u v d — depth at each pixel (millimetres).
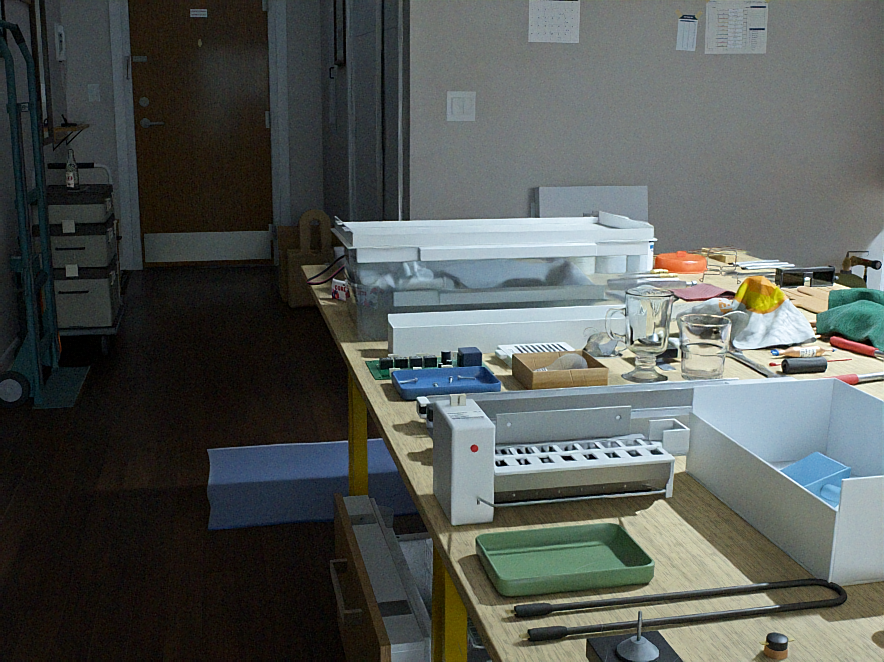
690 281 2412
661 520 1073
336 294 2164
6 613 2449
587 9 4034
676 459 1251
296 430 3789
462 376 1584
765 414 1213
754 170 4347
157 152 6917
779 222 4429
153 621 2424
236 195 7096
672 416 1301
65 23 6618
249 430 3785
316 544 2846
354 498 2335
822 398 1225
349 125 5636
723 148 4293
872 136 4430
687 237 4352
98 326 4687
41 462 3441
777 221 4425
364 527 2181
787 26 4229
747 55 4221
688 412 1323
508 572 949
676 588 926
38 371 4035
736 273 2485
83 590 2568
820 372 1641
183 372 4542
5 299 4556
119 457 3496
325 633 2380
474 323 1780
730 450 1098
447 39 3945
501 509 1099
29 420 3872
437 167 4052
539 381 1509
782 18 4216
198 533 2908
